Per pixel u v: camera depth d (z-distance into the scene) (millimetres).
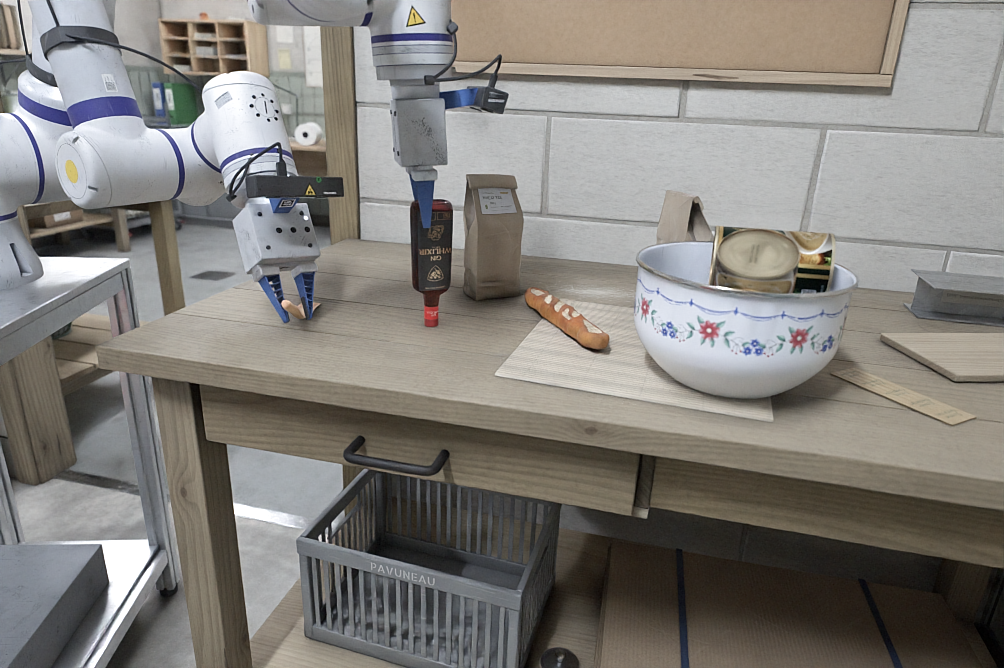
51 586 1269
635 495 811
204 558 972
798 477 664
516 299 1091
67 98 872
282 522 1877
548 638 1234
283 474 2111
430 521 1407
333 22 762
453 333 929
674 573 1273
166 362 819
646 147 1273
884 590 1251
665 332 725
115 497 1963
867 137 1176
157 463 1498
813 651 1105
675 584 1245
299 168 5450
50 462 2029
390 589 1327
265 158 900
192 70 5289
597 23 1216
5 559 1334
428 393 745
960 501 632
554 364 827
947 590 1307
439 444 799
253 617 1545
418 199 865
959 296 1082
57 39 849
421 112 812
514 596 1030
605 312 1031
